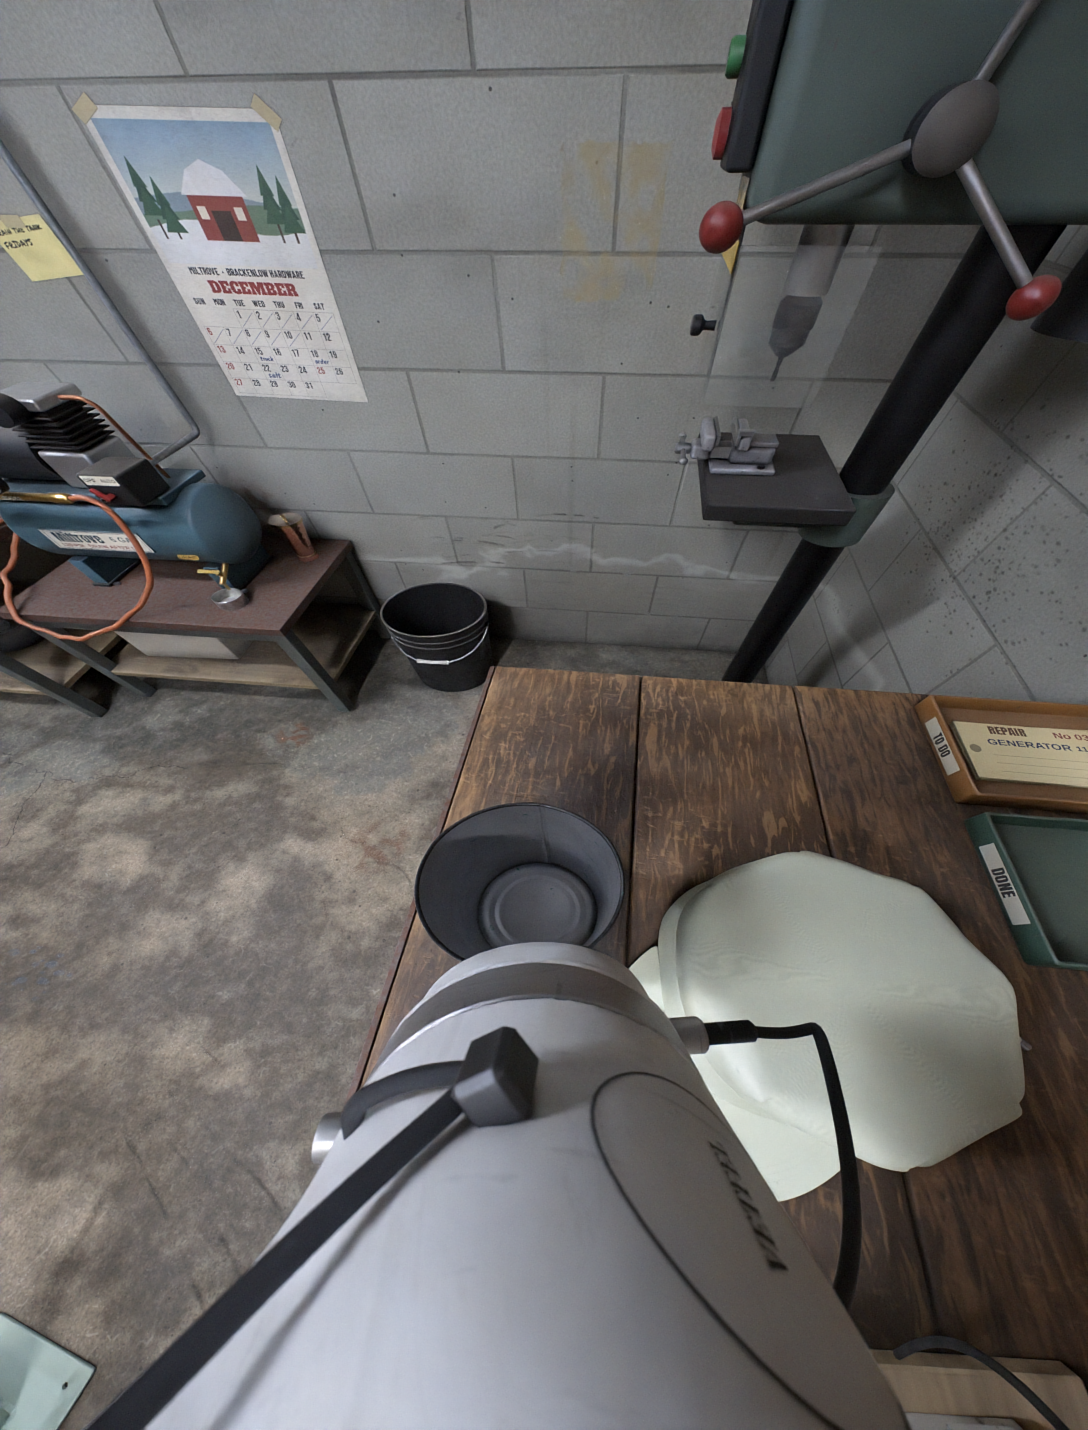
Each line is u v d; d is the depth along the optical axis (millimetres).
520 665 1770
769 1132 309
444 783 1449
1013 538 731
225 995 1095
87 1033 1050
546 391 1035
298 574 1360
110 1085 992
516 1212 51
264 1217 869
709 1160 67
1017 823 446
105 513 1102
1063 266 704
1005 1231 288
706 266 826
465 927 331
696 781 490
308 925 1191
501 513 1335
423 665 1537
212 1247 846
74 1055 1025
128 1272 828
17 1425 726
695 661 1777
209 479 1327
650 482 1206
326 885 1254
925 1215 292
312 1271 53
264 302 936
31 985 1110
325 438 1183
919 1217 292
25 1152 927
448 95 686
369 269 874
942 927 326
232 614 1247
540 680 582
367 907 1217
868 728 532
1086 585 610
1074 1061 340
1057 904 404
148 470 1018
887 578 1051
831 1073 133
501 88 676
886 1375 246
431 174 759
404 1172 60
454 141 725
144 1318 795
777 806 471
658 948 379
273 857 1304
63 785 1454
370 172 763
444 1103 64
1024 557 707
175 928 1188
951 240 769
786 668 1554
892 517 1062
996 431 792
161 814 1389
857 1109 254
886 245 782
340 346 993
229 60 677
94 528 1124
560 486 1241
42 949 1160
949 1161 308
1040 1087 331
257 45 663
